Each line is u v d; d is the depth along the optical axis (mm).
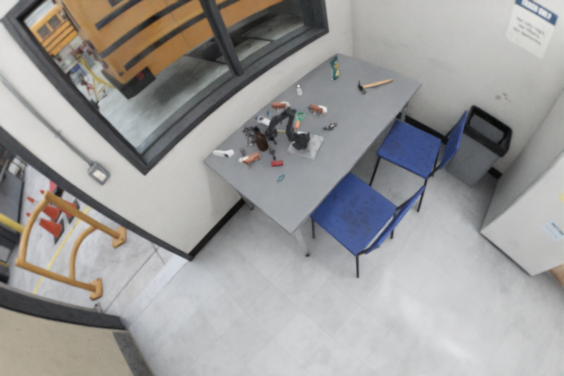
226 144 1501
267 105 1599
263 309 1697
